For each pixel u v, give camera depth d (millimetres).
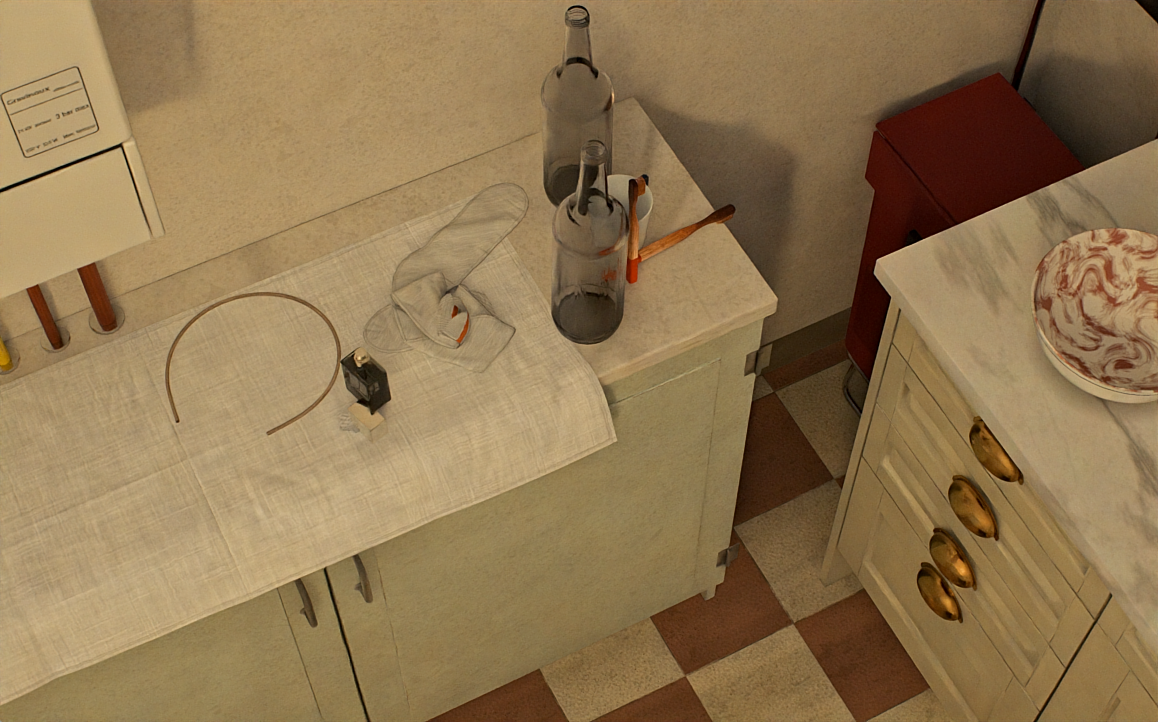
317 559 1988
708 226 2176
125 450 1990
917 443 2315
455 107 2142
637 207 2155
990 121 2554
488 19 2047
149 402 2025
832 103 2535
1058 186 2180
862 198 2790
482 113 2176
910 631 2608
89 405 2022
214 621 2083
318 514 1962
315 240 2157
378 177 2176
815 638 2830
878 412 2392
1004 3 2545
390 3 1948
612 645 2819
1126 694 2048
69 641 1897
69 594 1887
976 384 2018
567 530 2351
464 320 2057
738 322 2114
